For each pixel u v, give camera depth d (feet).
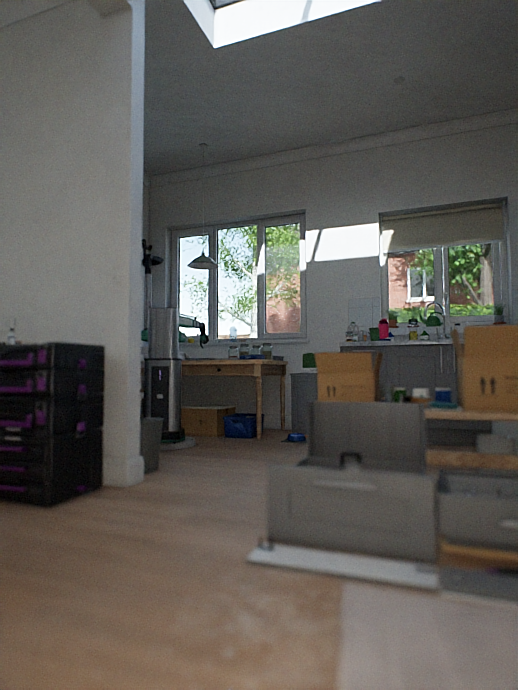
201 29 10.384
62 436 7.078
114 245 8.498
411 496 4.915
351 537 5.121
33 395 7.340
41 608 3.944
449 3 9.673
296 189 16.240
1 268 9.530
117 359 8.337
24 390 7.024
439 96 12.960
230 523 6.121
